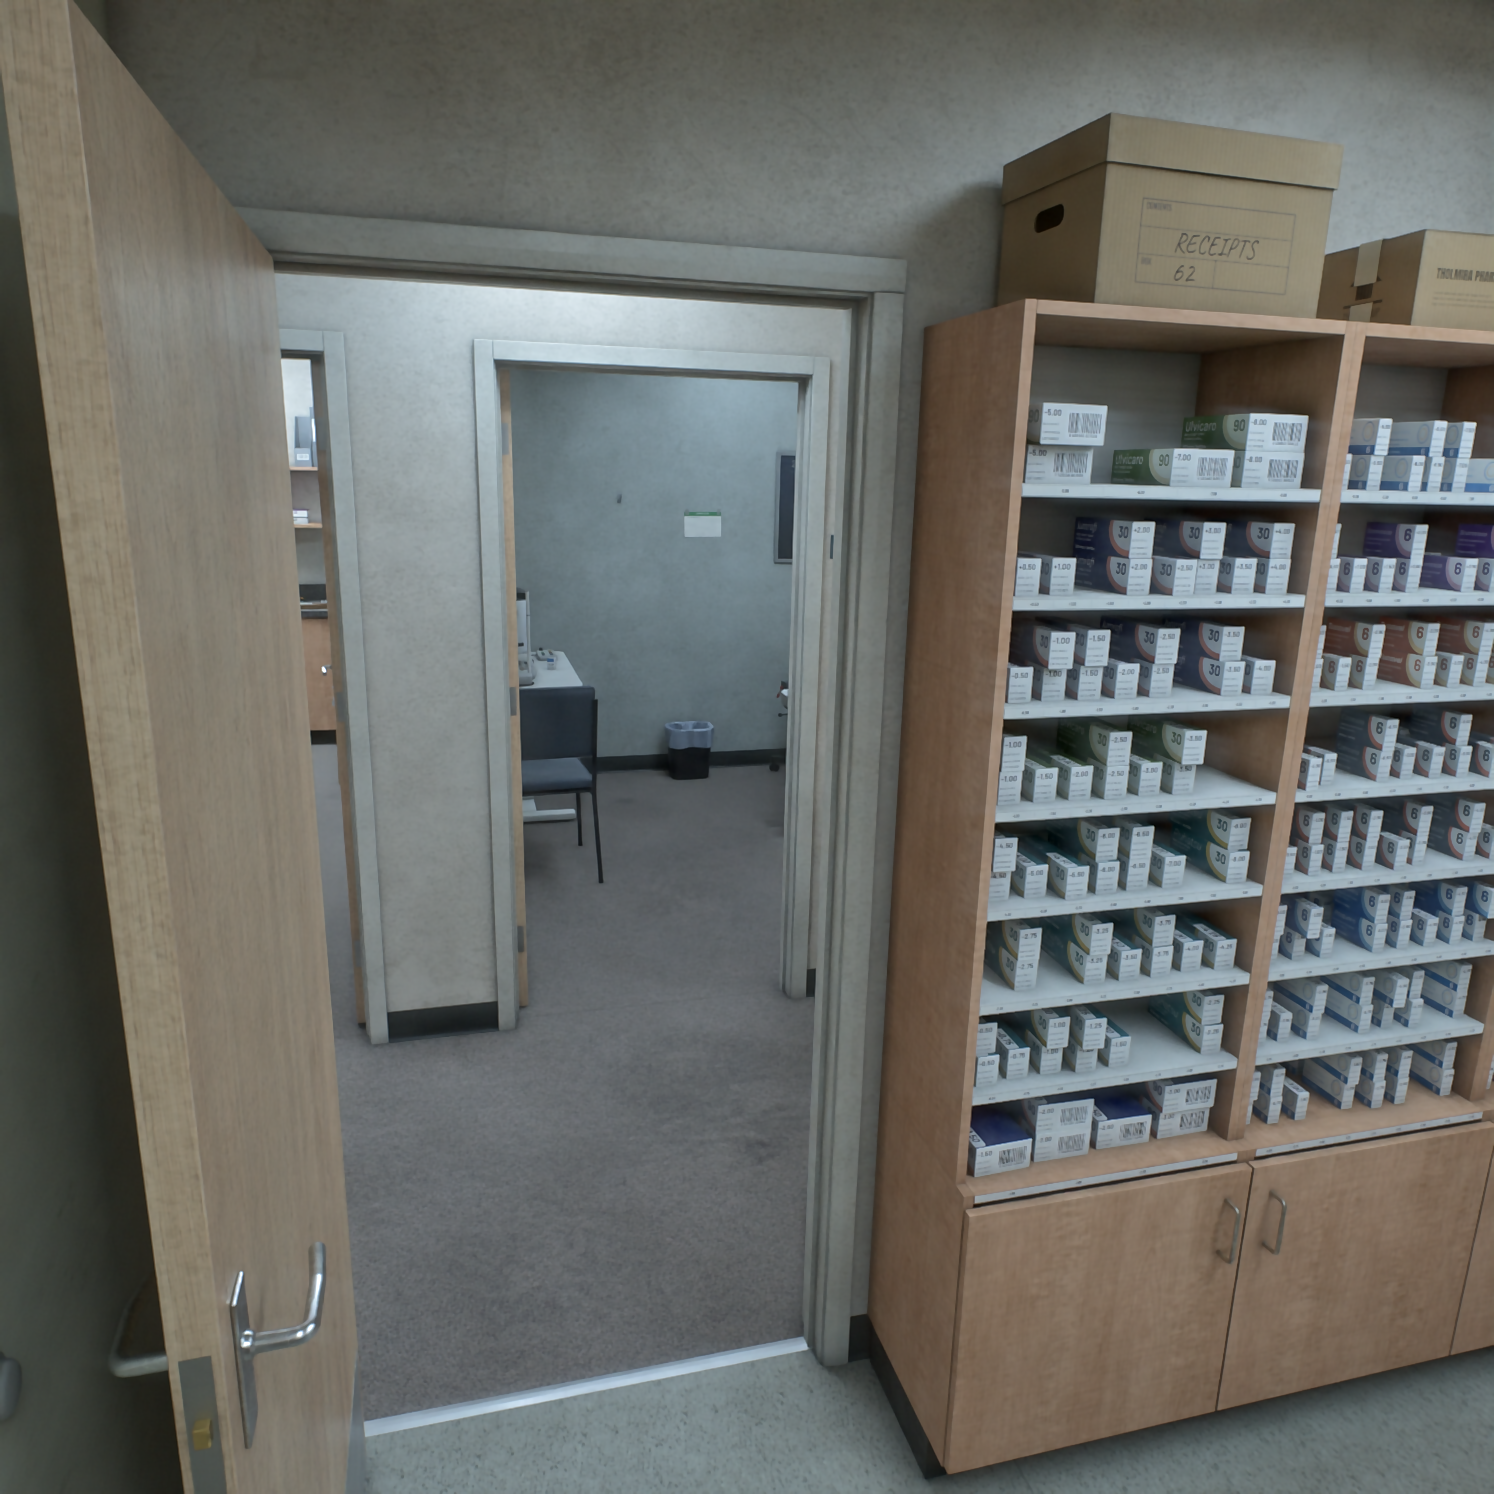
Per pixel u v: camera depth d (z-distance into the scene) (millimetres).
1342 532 2052
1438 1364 2246
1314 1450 2040
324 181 1486
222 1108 917
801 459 3345
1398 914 1938
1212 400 1865
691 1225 2604
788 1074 3263
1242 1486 1963
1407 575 1757
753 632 6436
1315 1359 2034
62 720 1120
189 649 876
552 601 6083
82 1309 1105
